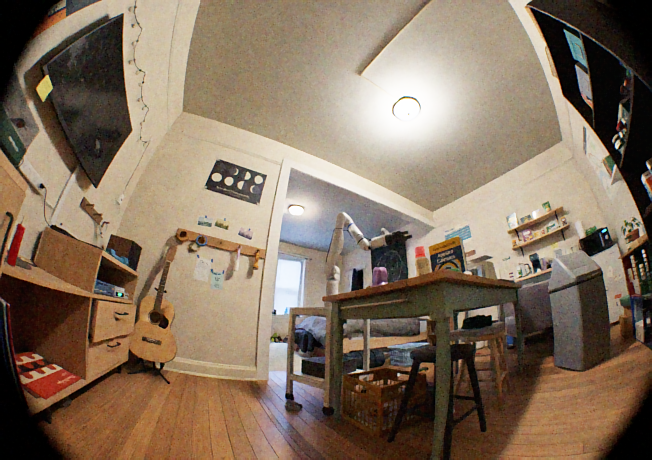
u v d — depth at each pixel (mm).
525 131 1934
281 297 5331
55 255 363
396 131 2368
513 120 1848
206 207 1802
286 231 5160
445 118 2085
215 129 2128
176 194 1661
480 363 1561
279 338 4558
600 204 1209
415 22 1151
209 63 1468
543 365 864
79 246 467
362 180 3202
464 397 612
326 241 5692
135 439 245
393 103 2005
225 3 942
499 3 711
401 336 2880
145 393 598
